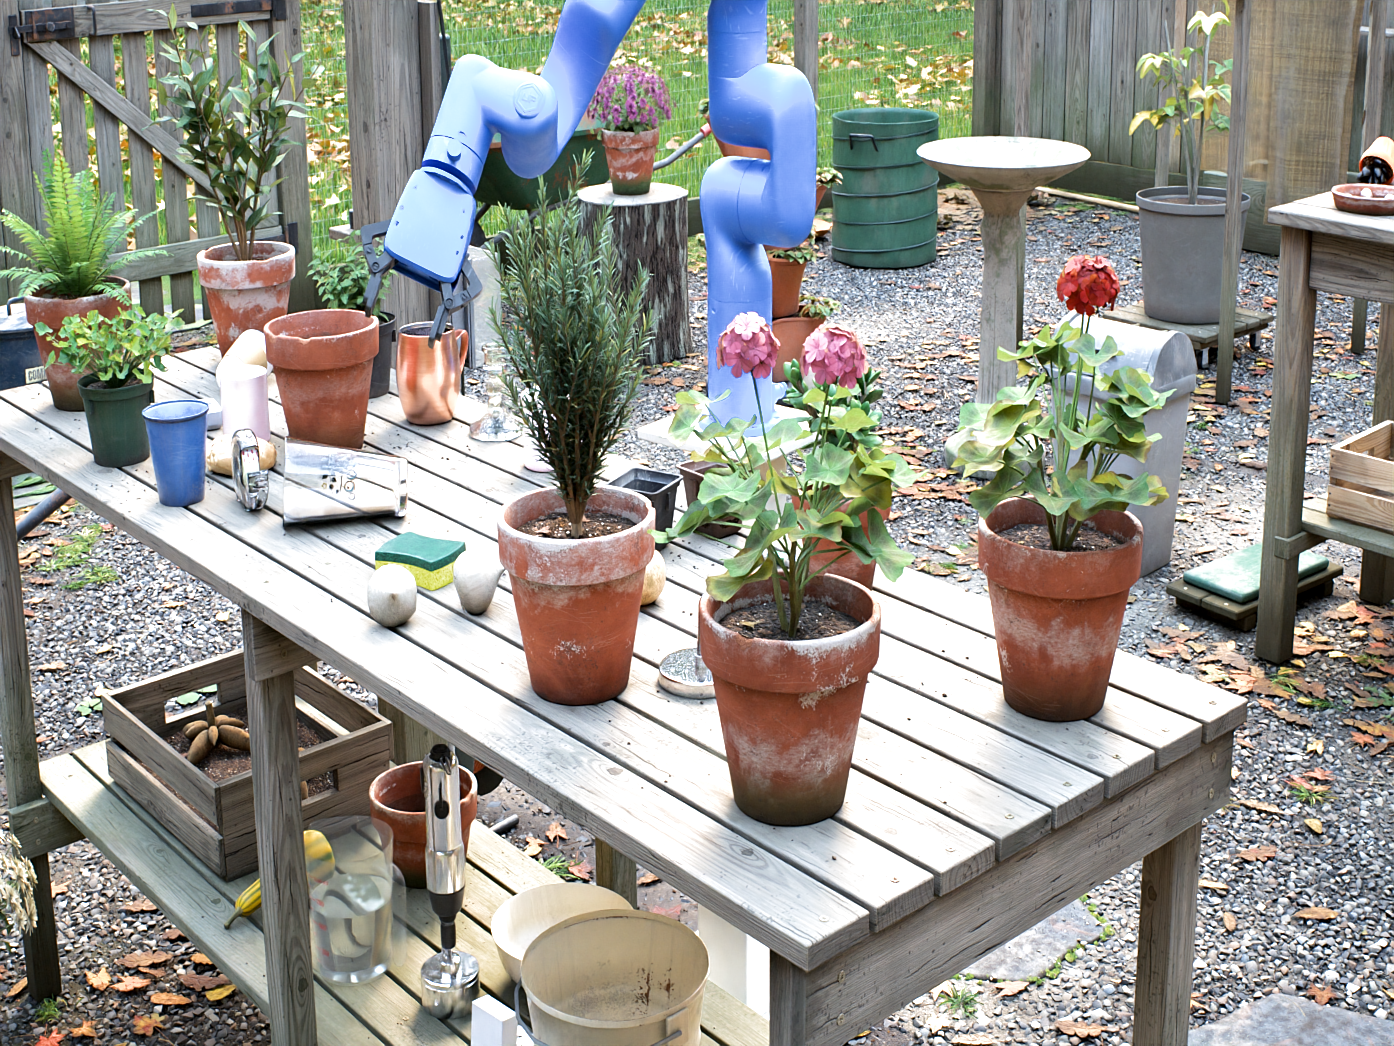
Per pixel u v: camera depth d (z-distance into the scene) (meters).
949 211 8.926
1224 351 5.860
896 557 1.499
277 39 6.908
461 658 1.853
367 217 2.887
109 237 2.744
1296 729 3.770
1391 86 7.972
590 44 2.385
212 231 6.892
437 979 2.289
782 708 1.482
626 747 1.666
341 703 2.845
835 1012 1.409
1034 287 7.469
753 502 1.437
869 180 7.723
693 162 10.272
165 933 3.120
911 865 1.466
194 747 2.817
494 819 3.486
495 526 2.207
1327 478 5.219
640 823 1.537
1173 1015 1.796
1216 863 3.283
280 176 7.027
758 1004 2.842
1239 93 5.669
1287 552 3.984
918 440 5.612
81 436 2.577
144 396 2.444
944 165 5.050
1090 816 1.600
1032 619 1.664
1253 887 3.209
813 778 1.510
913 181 7.725
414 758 3.075
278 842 2.135
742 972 2.810
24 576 4.675
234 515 2.260
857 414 1.548
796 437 1.583
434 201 2.294
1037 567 1.638
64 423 2.638
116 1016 2.913
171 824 2.705
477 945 2.442
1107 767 1.612
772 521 1.466
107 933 3.145
